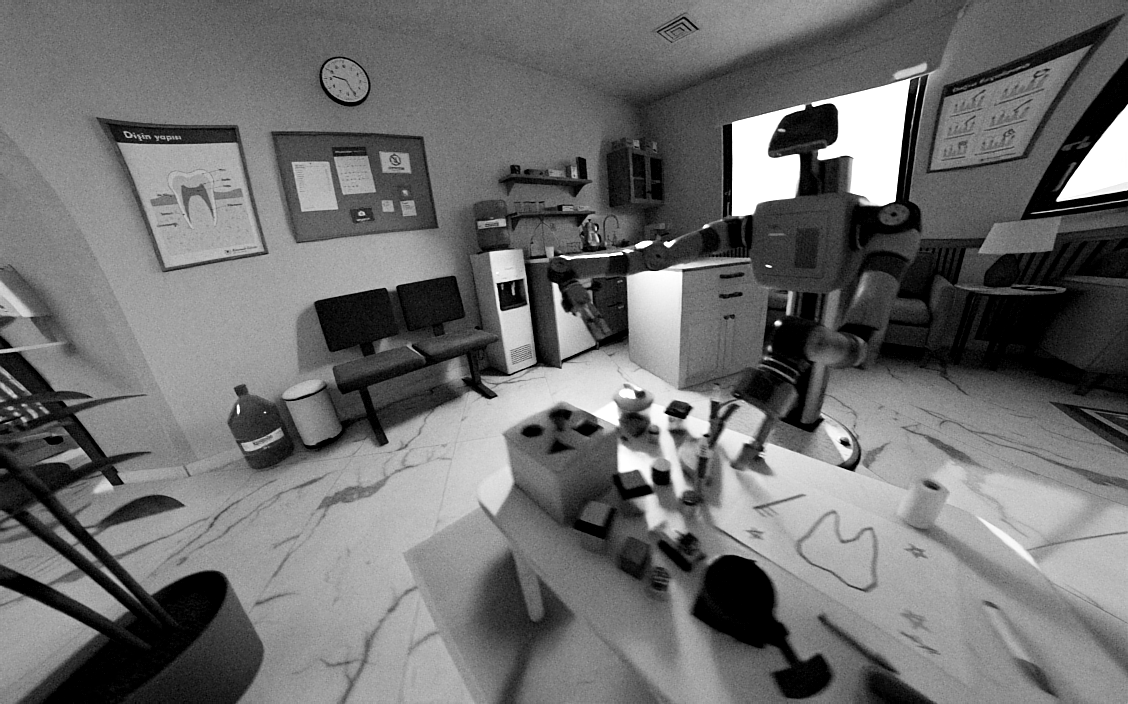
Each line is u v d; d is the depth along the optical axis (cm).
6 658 72.1
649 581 37.6
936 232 186.3
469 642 72.2
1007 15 142.6
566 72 253.1
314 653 69.1
